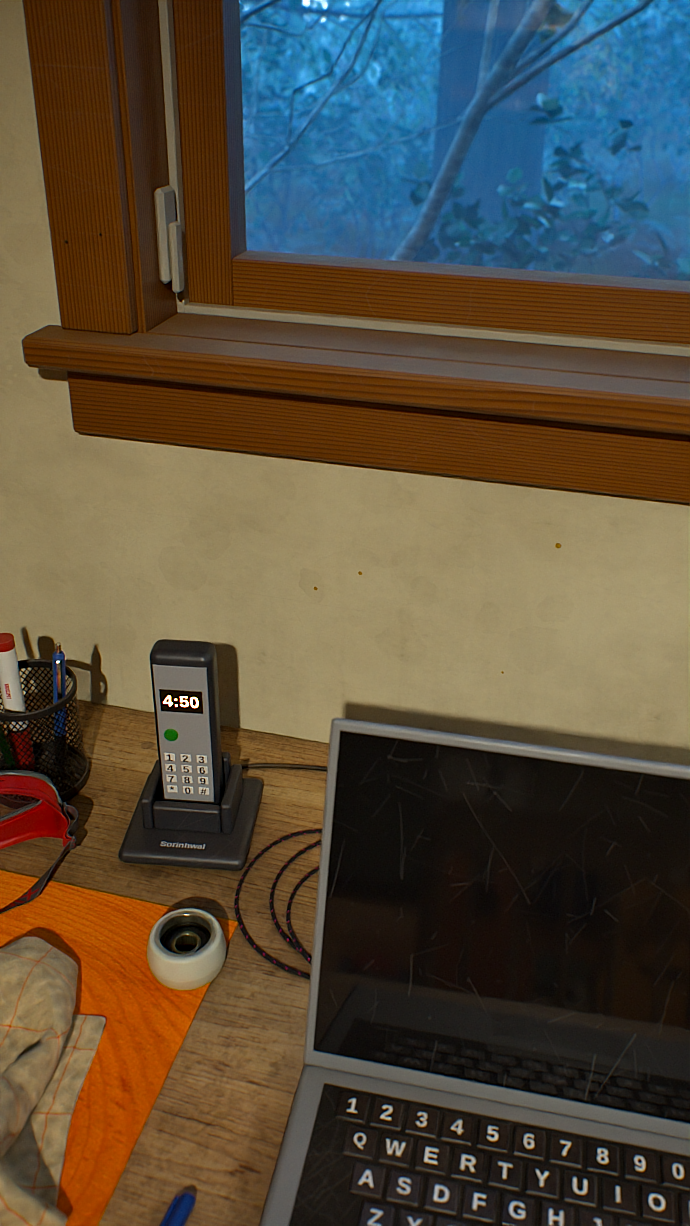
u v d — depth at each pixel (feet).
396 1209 1.828
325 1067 2.070
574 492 2.542
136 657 3.161
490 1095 2.011
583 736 2.882
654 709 2.781
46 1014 2.118
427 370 2.382
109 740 3.078
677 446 2.370
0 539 3.075
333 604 2.883
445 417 2.479
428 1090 2.032
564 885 1.895
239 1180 1.922
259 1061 2.142
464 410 2.369
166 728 2.549
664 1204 1.838
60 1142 1.964
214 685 2.502
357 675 2.980
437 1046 2.010
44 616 3.177
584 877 1.885
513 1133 1.956
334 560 2.813
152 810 2.643
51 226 2.501
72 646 3.206
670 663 2.702
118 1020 2.216
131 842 2.626
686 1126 1.945
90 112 2.345
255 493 2.775
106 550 2.994
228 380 2.475
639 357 2.505
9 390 2.817
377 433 2.544
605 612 2.679
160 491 2.849
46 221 2.554
